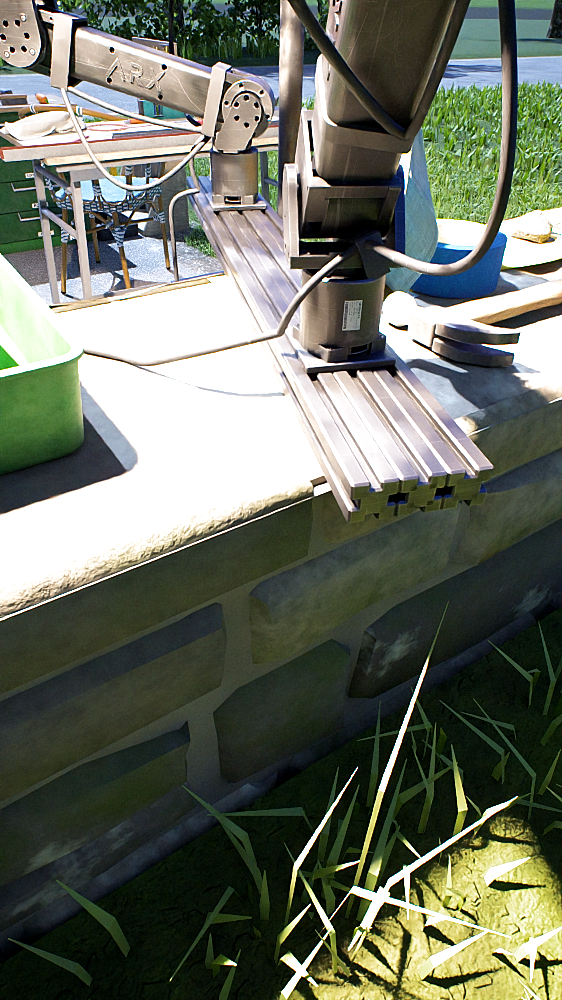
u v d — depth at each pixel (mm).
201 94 738
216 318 618
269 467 447
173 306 652
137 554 369
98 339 578
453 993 511
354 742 681
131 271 3464
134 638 433
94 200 2903
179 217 4023
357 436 398
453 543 614
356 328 454
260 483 432
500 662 760
